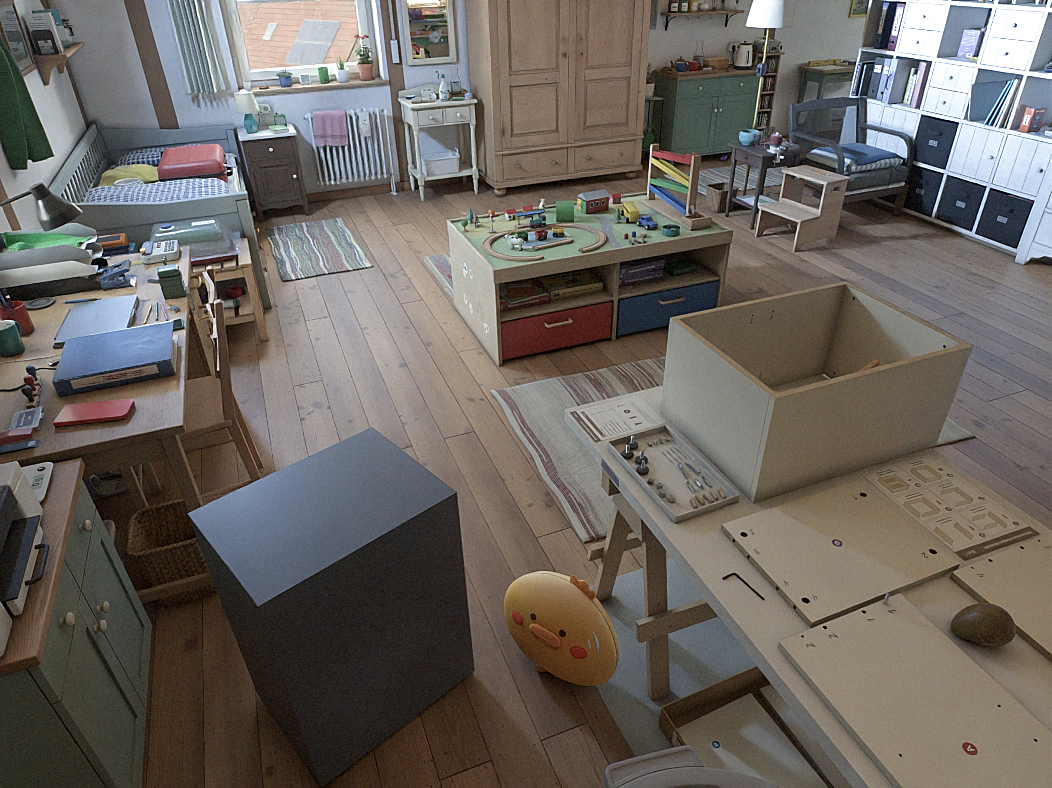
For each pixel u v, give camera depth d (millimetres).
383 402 3322
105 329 2329
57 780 1483
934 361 1535
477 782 1796
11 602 1331
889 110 5364
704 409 1651
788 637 1247
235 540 1551
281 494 1680
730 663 2078
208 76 5143
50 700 1373
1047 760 1031
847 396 1480
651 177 4073
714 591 1340
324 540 1546
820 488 1587
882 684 1146
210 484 2829
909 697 1125
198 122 5398
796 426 1466
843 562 1374
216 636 2196
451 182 6381
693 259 4071
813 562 1376
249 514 1622
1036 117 4436
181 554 2193
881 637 1224
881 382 1500
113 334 2225
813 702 1139
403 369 3581
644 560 1818
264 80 5595
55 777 1477
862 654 1195
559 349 3729
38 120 3258
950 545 1428
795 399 1420
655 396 1923
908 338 1703
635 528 1804
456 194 6125
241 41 5385
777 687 1194
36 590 1424
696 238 3638
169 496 2770
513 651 2132
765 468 1499
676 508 1536
